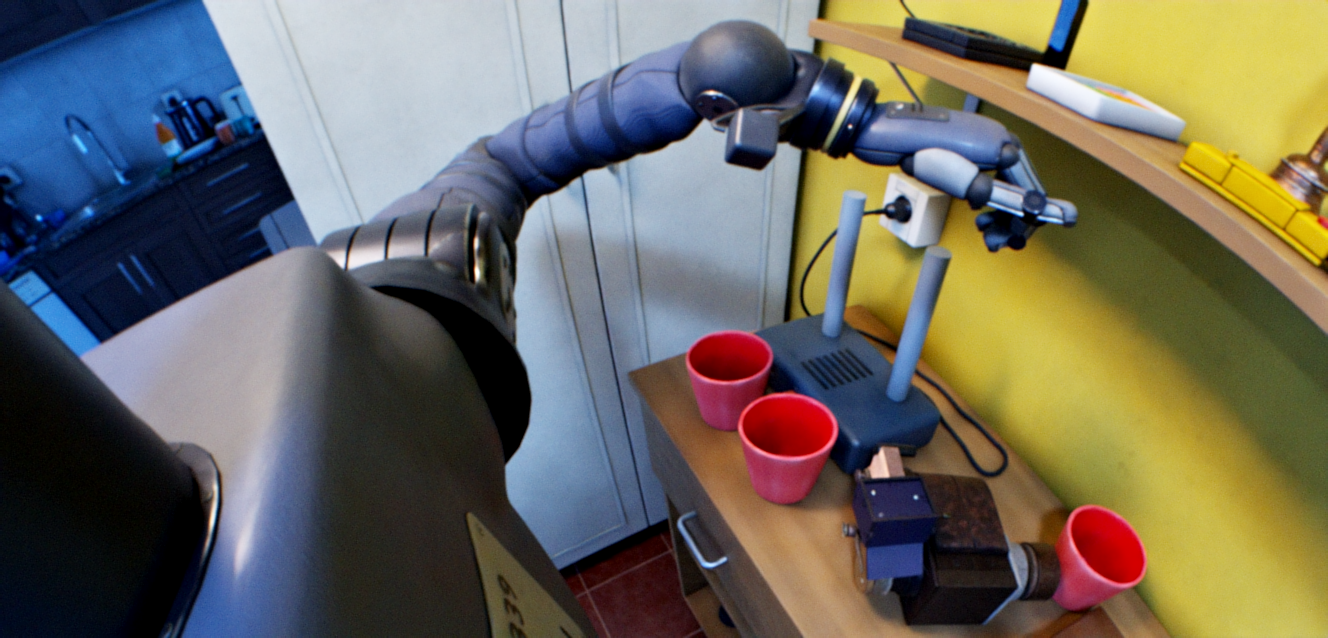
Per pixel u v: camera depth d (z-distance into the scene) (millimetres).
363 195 435
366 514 97
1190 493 541
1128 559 592
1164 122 294
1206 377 456
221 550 66
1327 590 433
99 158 870
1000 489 705
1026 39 372
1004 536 544
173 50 800
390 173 435
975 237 605
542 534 1190
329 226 436
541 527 1170
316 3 231
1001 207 274
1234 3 211
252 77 246
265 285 100
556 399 916
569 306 771
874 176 675
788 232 874
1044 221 288
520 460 980
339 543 85
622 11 414
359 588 90
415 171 454
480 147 336
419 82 365
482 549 163
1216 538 536
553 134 299
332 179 393
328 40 267
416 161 444
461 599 135
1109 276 488
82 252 898
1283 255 218
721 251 841
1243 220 232
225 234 1317
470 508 173
